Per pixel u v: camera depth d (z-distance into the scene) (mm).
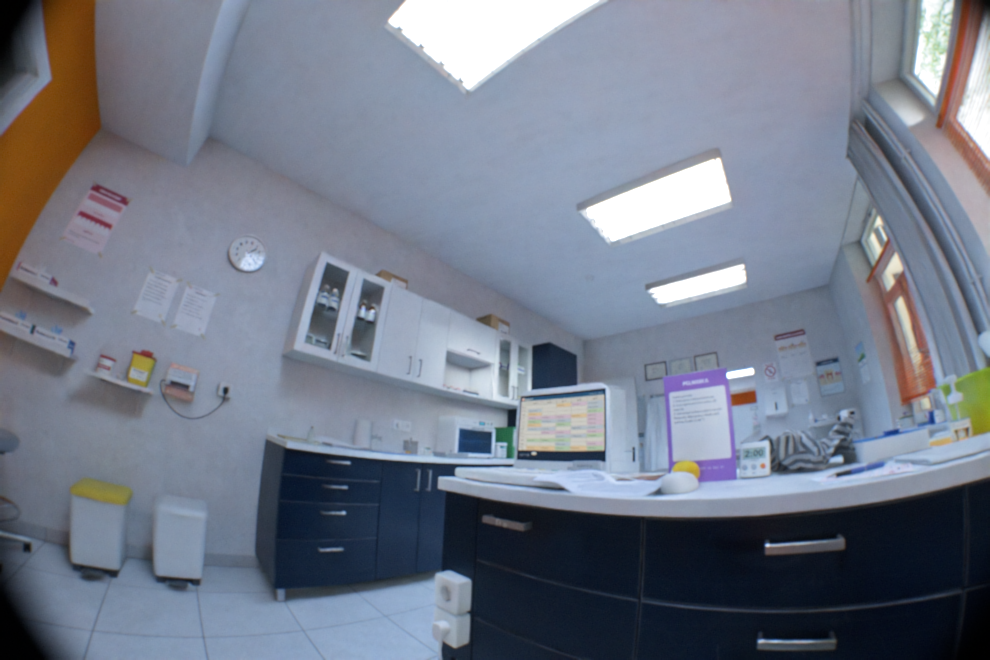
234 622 844
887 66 880
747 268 3108
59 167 818
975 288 665
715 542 386
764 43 1103
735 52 1202
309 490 1449
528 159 2116
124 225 1240
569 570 514
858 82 1066
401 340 2422
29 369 706
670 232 2720
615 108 1682
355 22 1206
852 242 2358
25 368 687
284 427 1887
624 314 4424
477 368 3276
